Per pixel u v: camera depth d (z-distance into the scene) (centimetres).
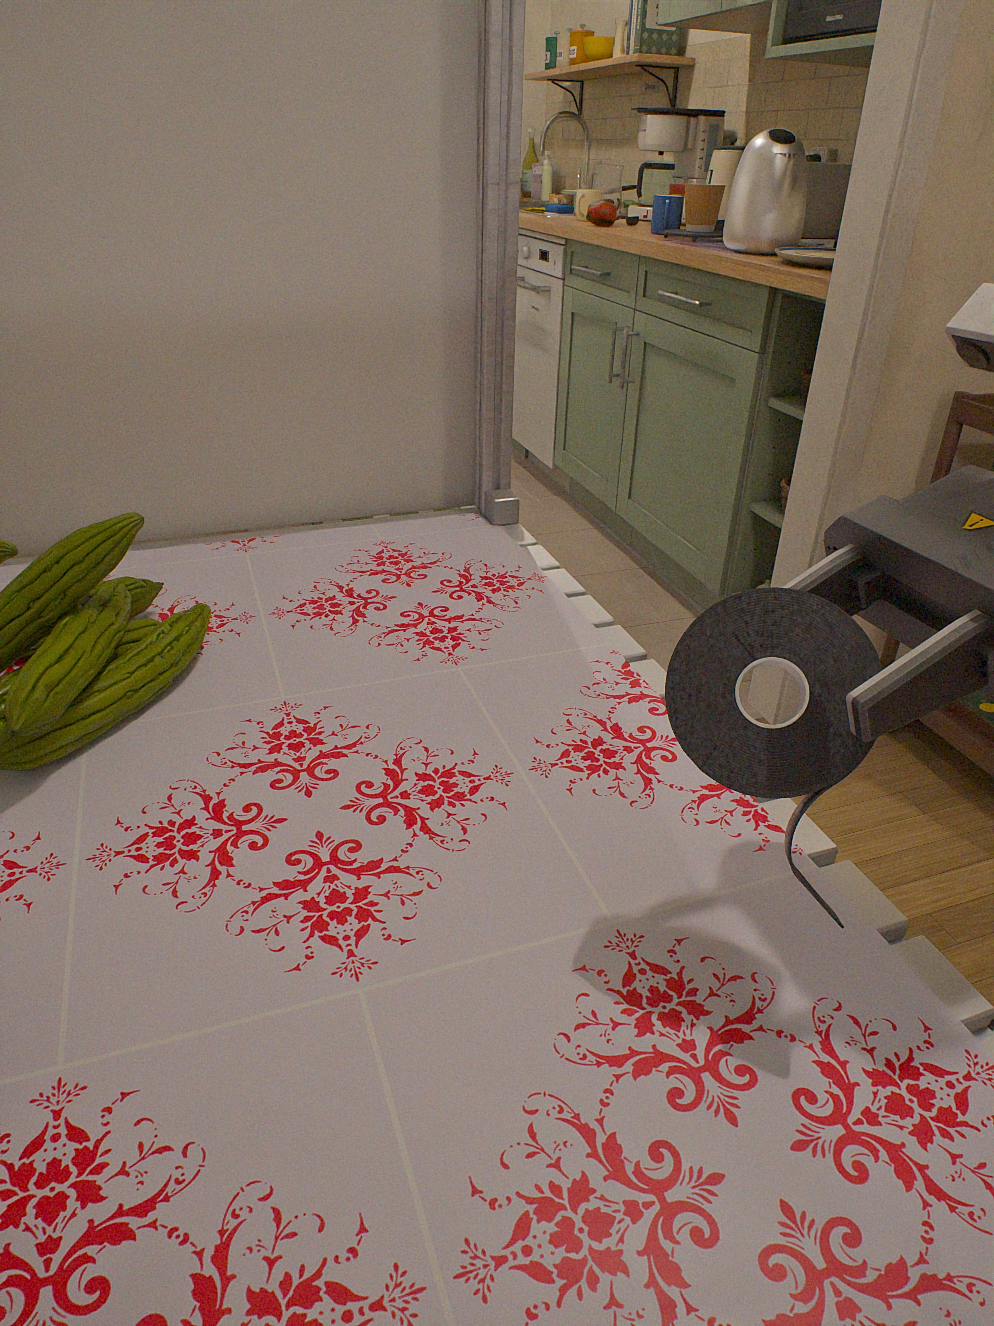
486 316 77.8
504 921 41.6
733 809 49.1
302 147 68.9
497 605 70.3
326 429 80.9
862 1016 37.3
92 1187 30.3
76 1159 31.2
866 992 38.4
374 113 69.4
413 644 64.6
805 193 187.2
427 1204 30.2
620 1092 34.1
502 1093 34.0
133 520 52.8
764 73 253.5
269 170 68.9
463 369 82.5
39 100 61.7
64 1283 27.6
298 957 39.5
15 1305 27.0
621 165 341.8
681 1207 30.3
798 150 182.2
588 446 279.2
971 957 136.8
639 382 239.4
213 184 68.1
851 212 146.1
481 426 83.5
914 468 168.7
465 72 70.1
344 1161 31.5
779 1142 32.4
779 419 195.1
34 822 46.8
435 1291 27.8
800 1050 35.8
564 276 275.6
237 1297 27.5
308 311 75.3
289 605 69.6
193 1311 27.1
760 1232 29.6
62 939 40.0
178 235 69.1
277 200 70.2
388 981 38.5
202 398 75.8
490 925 41.4
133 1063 34.6
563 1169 31.4
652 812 48.8
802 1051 35.8
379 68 68.0
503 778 51.1
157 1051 35.1
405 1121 32.9
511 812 48.5
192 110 65.2
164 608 68.7
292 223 71.4
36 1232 28.9
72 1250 28.5
